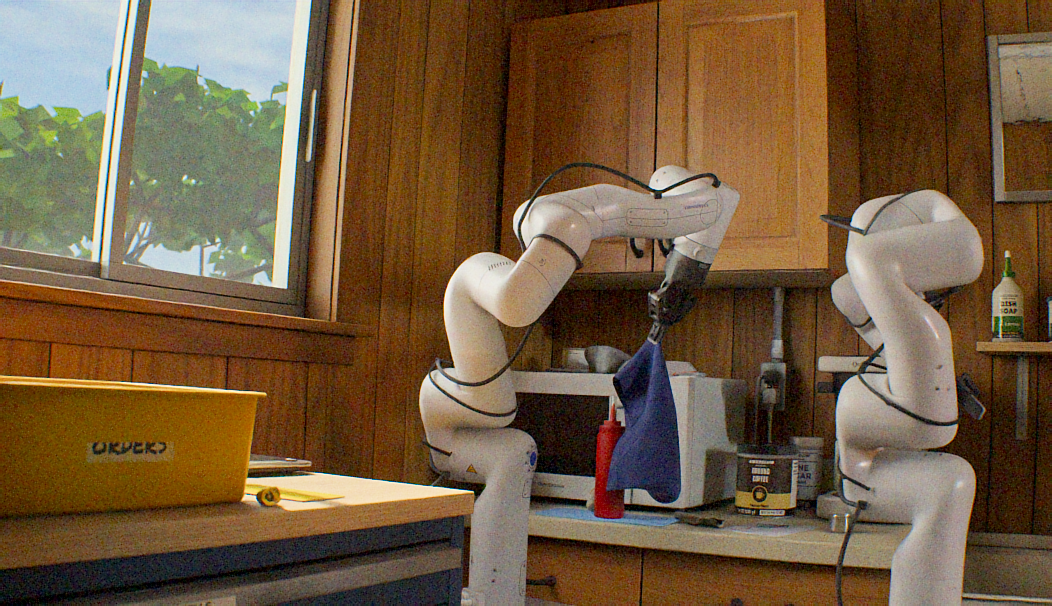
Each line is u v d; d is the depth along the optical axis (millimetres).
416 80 2107
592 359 2263
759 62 2086
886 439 1239
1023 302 1986
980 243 1202
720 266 2091
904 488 1240
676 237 1629
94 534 821
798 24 2048
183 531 911
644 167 2195
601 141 2253
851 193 2178
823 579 1627
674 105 2173
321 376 1853
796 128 2040
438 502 1274
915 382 1193
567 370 2194
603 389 2046
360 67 1925
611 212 1594
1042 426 2014
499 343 1584
